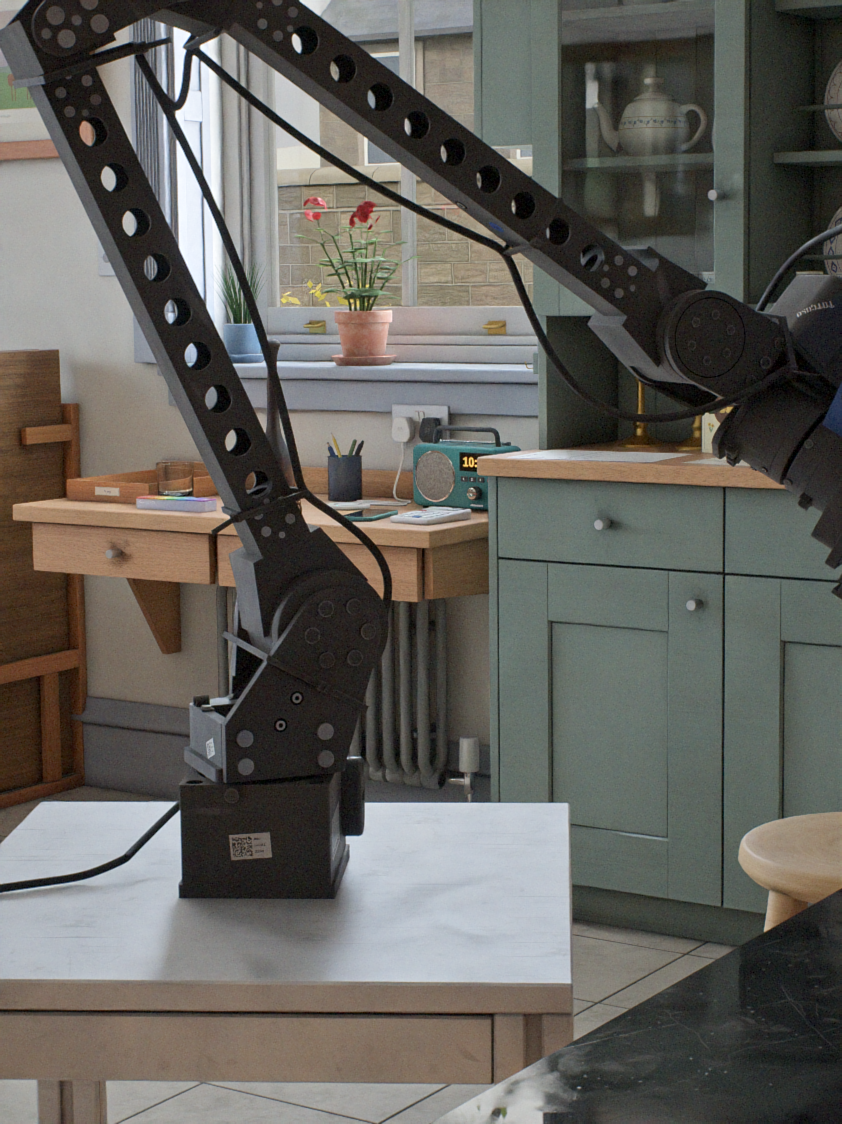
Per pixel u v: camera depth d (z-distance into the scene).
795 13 4.286
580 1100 0.956
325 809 1.292
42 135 5.514
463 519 4.586
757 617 4.083
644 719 4.244
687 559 4.148
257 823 1.295
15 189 5.604
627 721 4.265
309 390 5.155
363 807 1.372
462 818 1.486
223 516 4.716
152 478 5.343
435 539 4.429
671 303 1.378
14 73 1.264
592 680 4.297
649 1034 1.038
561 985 1.139
